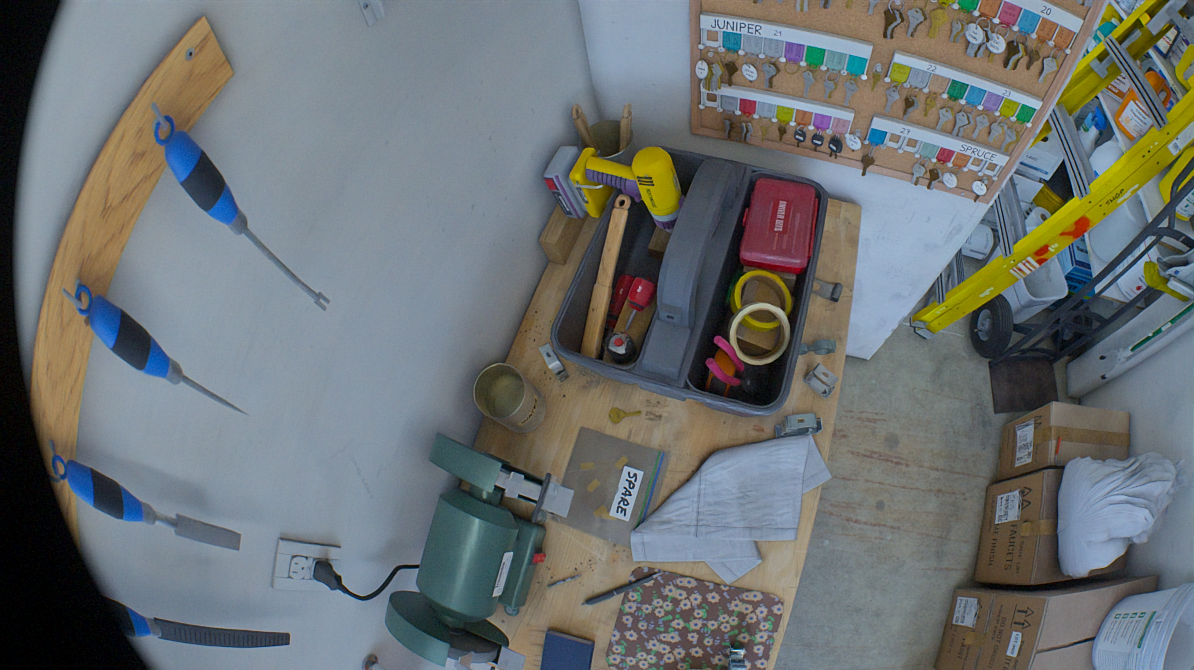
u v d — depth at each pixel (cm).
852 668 104.6
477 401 62.9
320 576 28.7
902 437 148.8
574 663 48.0
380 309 44.0
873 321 138.9
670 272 58.3
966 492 136.6
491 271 67.9
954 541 127.3
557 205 84.8
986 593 98.4
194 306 18.5
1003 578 101.7
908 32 60.7
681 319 61.5
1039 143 146.9
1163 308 104.8
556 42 69.3
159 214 14.1
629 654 51.2
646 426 71.7
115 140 7.9
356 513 39.0
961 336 168.8
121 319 8.9
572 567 58.8
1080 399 150.6
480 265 64.4
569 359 64.0
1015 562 100.0
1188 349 92.2
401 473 49.0
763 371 75.6
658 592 57.3
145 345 11.0
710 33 71.5
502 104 60.1
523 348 77.7
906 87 70.0
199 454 17.2
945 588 118.0
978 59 60.9
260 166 24.3
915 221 97.6
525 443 69.0
